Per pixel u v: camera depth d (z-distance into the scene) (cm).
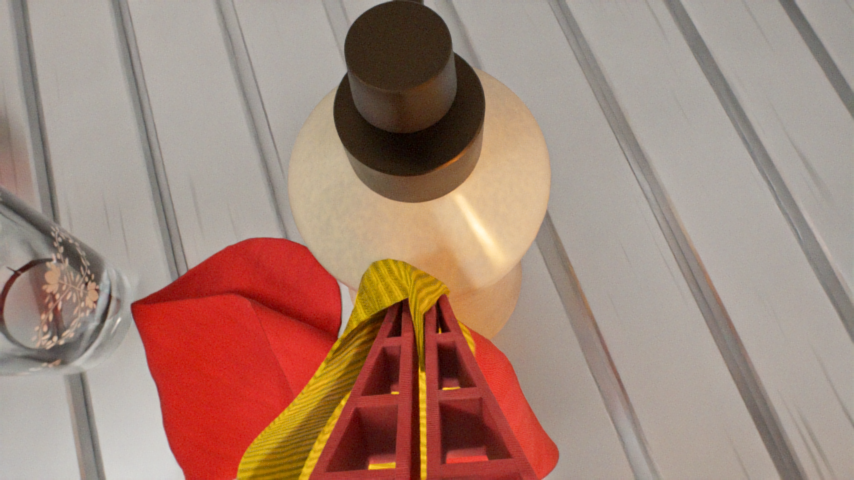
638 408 24.8
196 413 24.6
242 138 29.3
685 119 28.4
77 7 32.2
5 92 30.8
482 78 15.4
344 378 11.5
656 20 30.1
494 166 13.8
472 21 30.6
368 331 11.3
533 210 14.5
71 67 31.1
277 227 28.0
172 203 28.6
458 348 9.6
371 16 10.3
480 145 12.8
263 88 30.1
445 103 10.8
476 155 12.7
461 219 13.6
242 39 31.1
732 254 26.5
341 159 13.9
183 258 29.0
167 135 29.6
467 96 12.0
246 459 12.4
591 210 27.4
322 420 12.8
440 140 11.8
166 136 29.6
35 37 31.7
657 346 25.5
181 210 28.4
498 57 29.9
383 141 11.9
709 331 25.6
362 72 9.9
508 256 14.3
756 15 29.9
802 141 27.8
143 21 31.6
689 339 25.5
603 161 28.0
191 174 28.9
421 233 13.5
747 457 24.0
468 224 13.7
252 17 31.3
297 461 13.5
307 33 30.9
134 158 29.3
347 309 26.6
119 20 32.6
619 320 25.9
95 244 28.1
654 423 24.6
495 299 21.2
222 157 29.1
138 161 29.3
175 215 28.4
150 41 31.3
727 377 25.0
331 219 14.2
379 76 9.9
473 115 11.9
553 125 28.7
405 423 8.3
